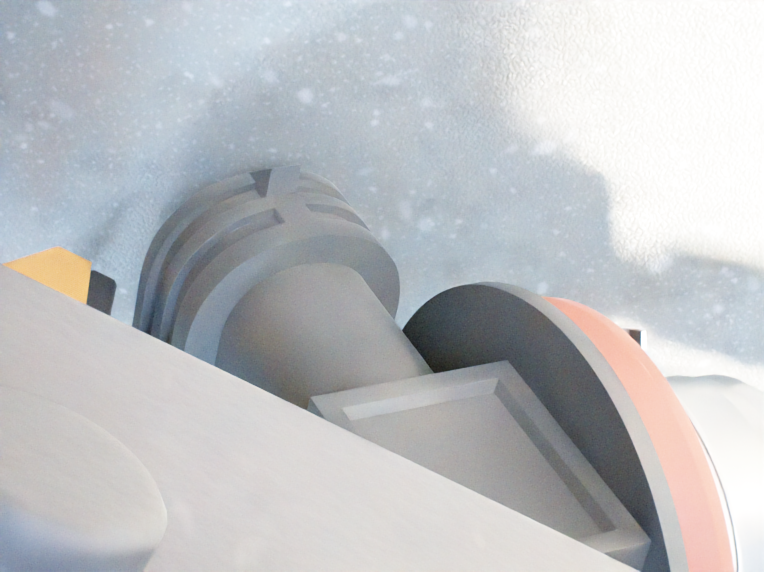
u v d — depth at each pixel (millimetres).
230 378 62
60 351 58
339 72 131
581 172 136
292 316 124
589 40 130
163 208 137
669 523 111
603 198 137
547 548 64
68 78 131
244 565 53
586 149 135
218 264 125
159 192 136
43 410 50
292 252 126
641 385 117
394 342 123
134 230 138
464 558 60
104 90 131
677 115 134
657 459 112
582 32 130
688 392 127
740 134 135
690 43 131
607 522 113
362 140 134
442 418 118
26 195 136
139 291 131
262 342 124
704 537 114
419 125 134
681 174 136
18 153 134
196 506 54
